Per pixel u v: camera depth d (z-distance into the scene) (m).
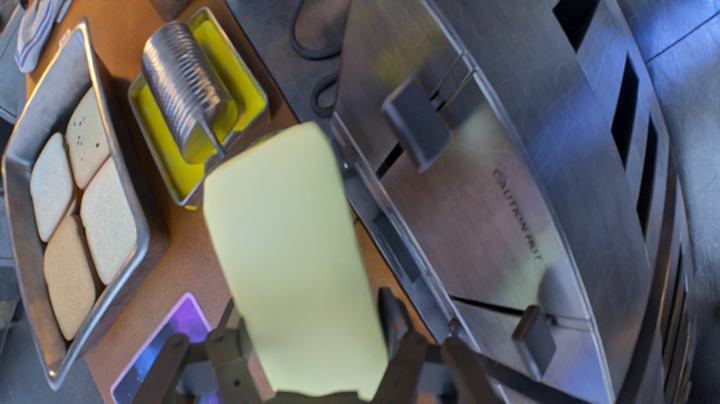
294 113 0.359
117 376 0.265
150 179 0.310
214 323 0.305
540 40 0.128
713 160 0.131
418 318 0.349
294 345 0.121
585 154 0.124
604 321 0.114
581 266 0.114
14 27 0.257
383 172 0.339
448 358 0.103
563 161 0.119
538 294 0.148
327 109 0.352
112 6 0.322
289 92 0.357
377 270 0.348
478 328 0.265
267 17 0.365
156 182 0.311
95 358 0.259
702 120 0.138
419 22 0.125
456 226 0.203
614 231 0.124
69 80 0.244
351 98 0.244
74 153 0.260
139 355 0.277
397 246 0.328
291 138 0.106
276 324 0.118
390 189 0.282
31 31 0.236
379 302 0.150
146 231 0.214
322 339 0.122
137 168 0.284
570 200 0.117
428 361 0.107
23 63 0.228
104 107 0.216
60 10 0.288
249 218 0.109
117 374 0.265
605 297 0.116
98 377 0.256
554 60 0.128
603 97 0.138
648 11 0.170
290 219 0.111
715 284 0.149
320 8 0.381
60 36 0.292
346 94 0.248
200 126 0.250
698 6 0.088
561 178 0.117
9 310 0.641
